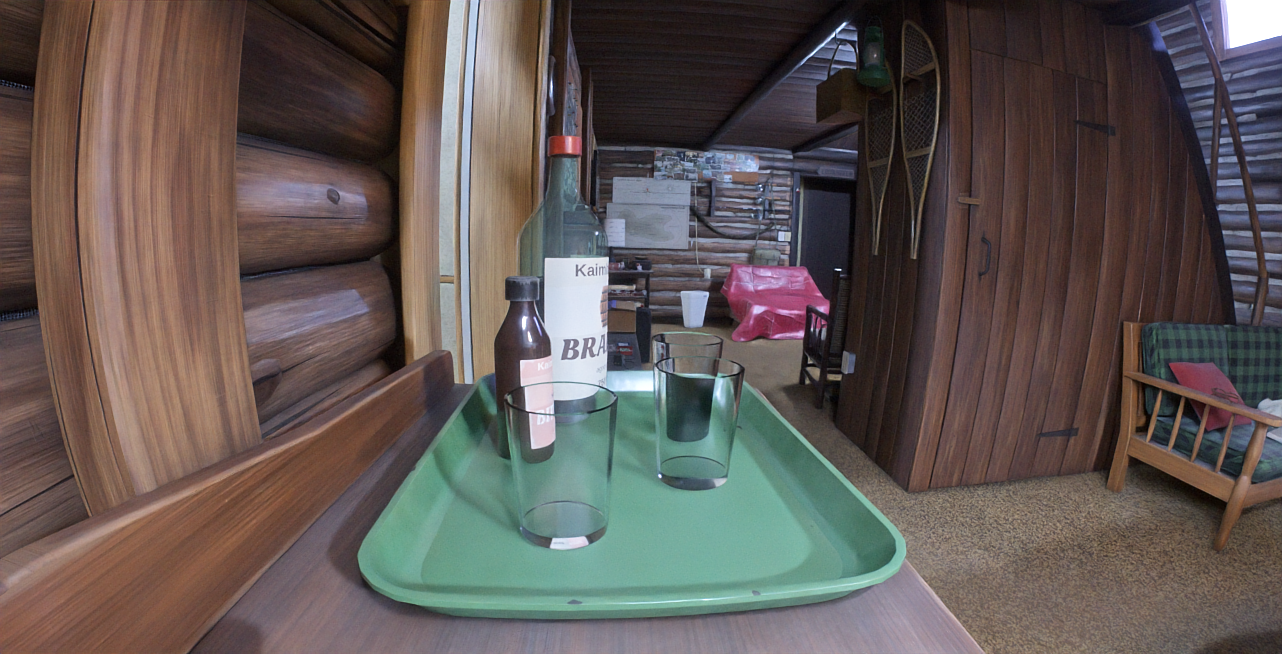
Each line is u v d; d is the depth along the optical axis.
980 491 1.939
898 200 2.114
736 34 2.571
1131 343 1.776
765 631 0.219
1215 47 2.521
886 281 2.244
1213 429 1.462
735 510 0.335
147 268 0.186
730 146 6.041
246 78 0.315
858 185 2.508
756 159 6.051
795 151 5.936
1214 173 1.763
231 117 0.232
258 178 0.345
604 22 2.469
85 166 0.152
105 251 0.162
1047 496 1.837
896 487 2.029
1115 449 2.000
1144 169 1.735
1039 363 1.887
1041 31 1.613
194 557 0.180
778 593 0.211
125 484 0.178
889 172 2.166
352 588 0.233
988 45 1.626
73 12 0.138
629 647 0.209
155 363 0.191
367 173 0.563
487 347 1.640
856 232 2.553
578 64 3.121
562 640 0.212
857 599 0.239
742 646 0.210
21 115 0.153
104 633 0.124
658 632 0.220
